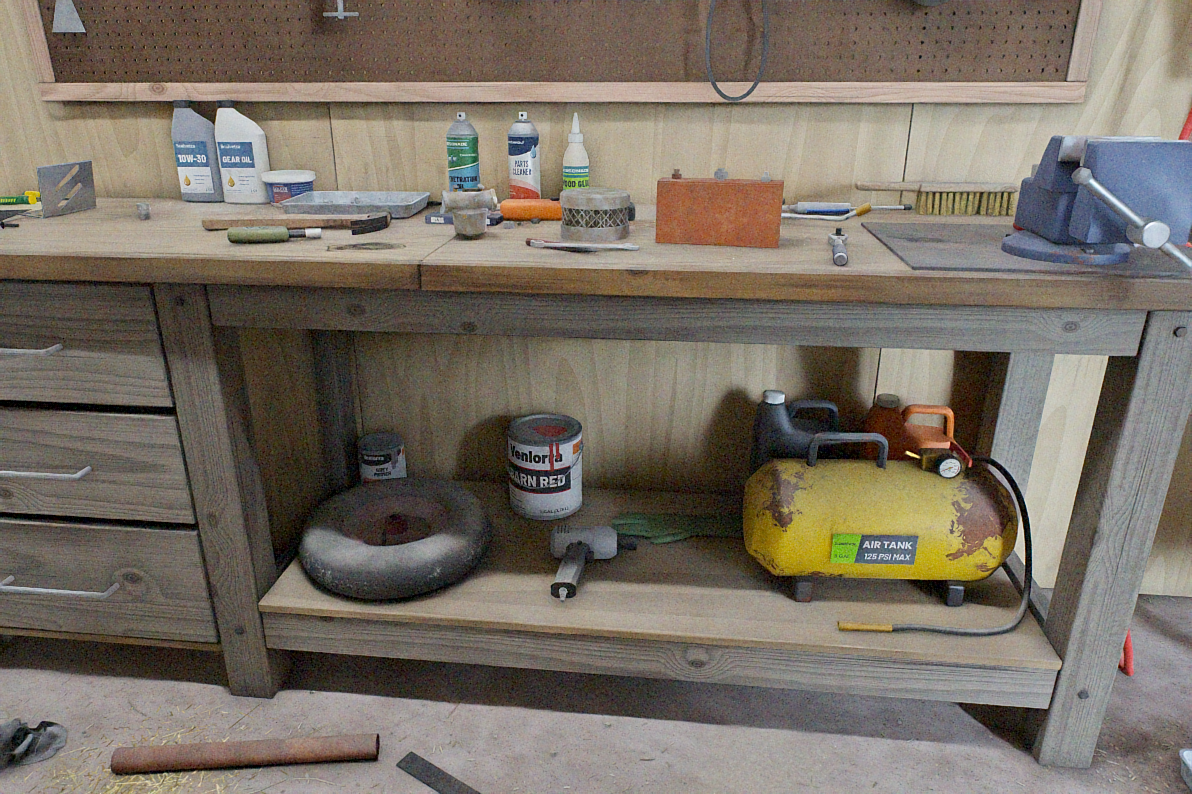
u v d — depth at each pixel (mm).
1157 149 1039
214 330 1392
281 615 1582
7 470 1526
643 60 1665
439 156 1807
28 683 1700
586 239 1396
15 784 1458
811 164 1723
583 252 1310
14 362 1442
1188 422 1822
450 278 1251
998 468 1542
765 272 1192
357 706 1637
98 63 1796
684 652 1503
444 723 1593
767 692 1672
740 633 1485
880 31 1597
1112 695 1662
